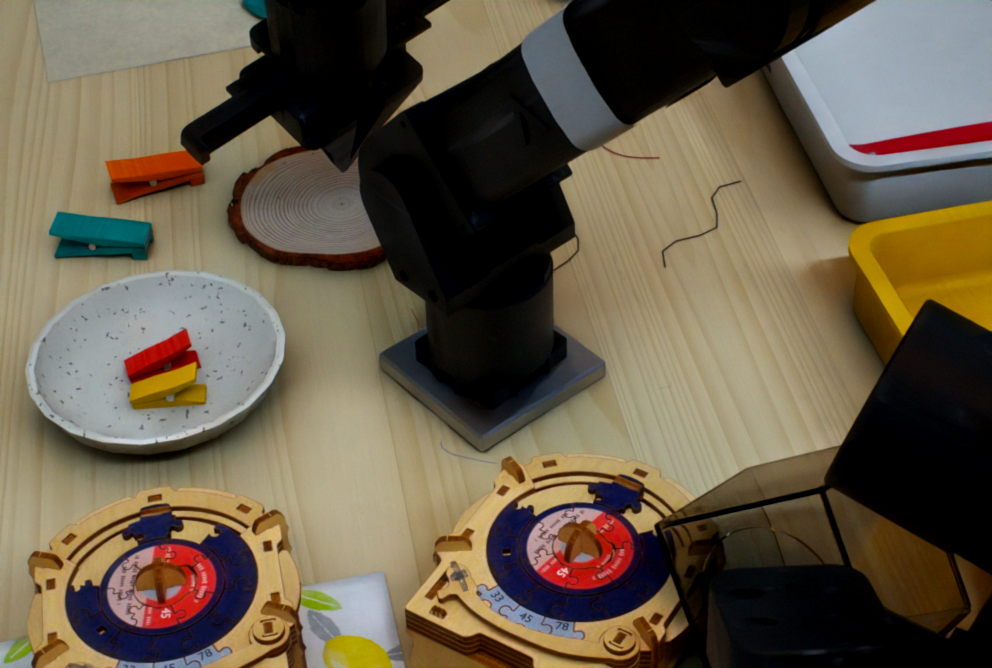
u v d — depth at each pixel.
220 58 1.072
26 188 0.978
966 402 0.475
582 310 0.889
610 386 0.847
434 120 0.734
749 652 0.471
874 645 0.472
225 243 0.937
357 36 0.809
